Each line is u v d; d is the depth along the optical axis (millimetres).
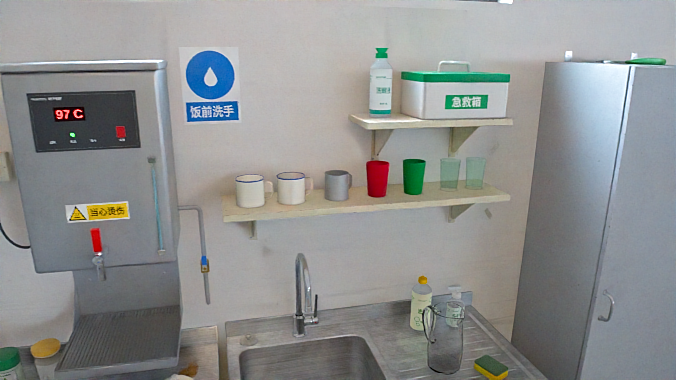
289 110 1585
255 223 1520
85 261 1301
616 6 1777
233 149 1575
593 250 1593
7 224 1463
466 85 1488
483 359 1577
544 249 1847
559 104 1709
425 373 1561
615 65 1447
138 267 1593
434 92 1469
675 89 1438
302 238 1724
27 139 1180
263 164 1614
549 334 1844
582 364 1676
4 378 1422
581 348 1675
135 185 1279
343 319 1845
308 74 1567
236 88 1521
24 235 1485
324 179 1682
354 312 1848
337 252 1774
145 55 1430
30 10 1320
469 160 1803
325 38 1548
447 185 1737
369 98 1640
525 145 1846
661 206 1557
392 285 1873
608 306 1623
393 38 1602
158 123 1250
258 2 1467
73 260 1292
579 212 1647
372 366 1667
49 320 1579
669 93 1437
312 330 1796
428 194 1625
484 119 1526
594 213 1578
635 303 1654
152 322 1555
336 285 1812
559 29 1744
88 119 1201
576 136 1637
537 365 1928
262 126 1577
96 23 1372
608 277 1584
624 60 1852
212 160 1568
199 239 1631
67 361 1344
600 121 1525
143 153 1261
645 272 1623
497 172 1848
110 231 1296
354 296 1845
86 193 1253
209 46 1468
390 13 1576
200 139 1540
